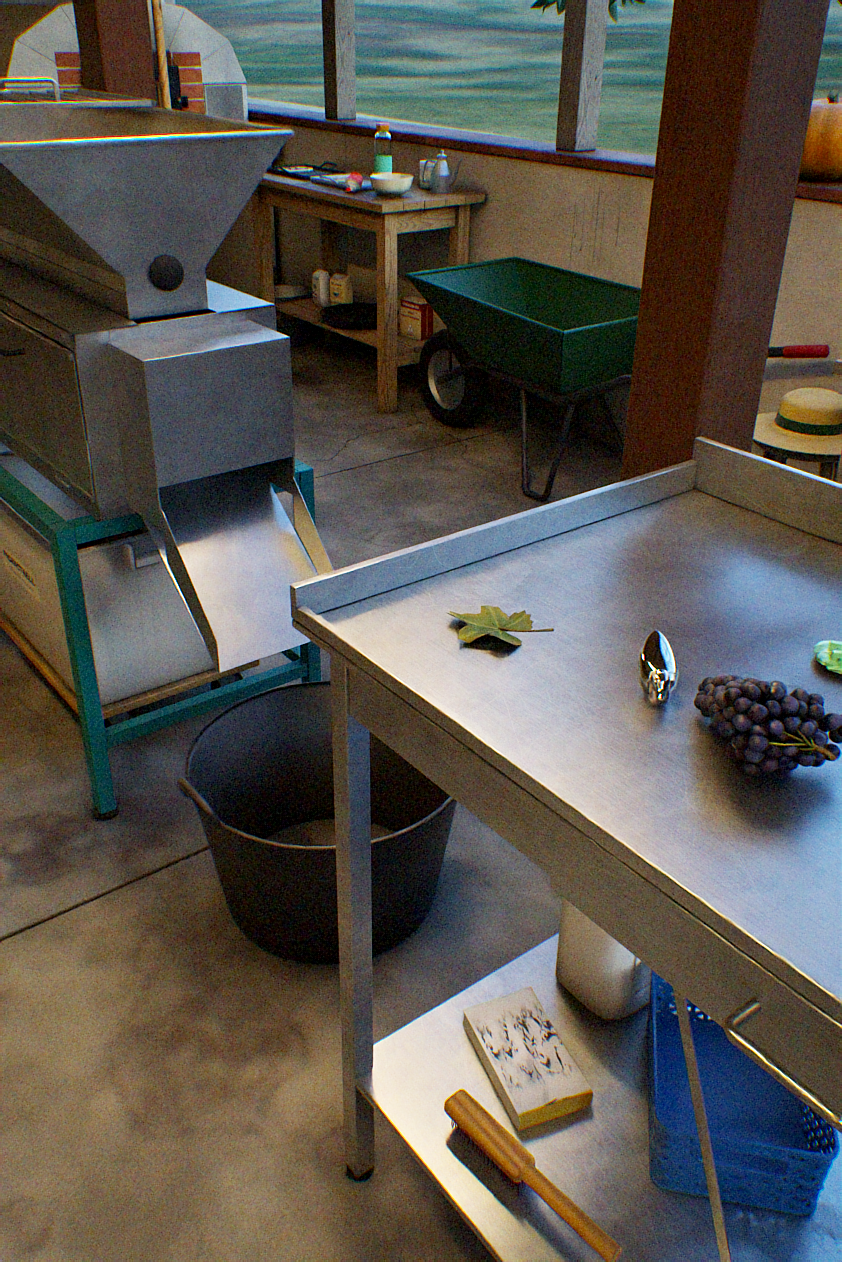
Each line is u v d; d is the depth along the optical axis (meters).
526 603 1.184
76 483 1.977
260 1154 1.580
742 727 0.876
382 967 1.887
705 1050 1.479
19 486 2.096
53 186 1.718
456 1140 1.365
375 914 1.835
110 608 2.256
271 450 1.940
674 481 1.443
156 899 2.027
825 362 3.380
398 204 4.117
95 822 2.218
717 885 0.801
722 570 1.260
